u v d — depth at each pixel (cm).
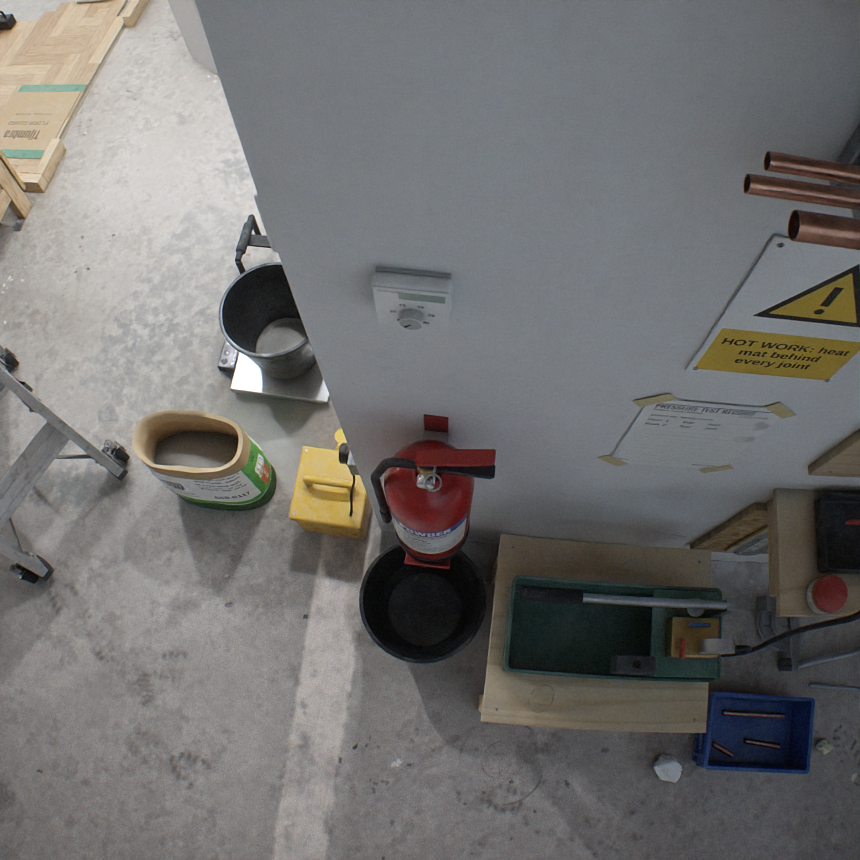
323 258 76.9
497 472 136.8
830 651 178.7
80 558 196.4
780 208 59.7
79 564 195.4
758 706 172.1
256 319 222.8
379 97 55.1
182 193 265.8
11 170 246.3
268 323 228.4
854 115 48.8
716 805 159.3
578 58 49.2
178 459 188.7
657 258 69.0
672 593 136.3
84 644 183.2
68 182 270.6
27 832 154.5
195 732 172.1
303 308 87.6
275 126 59.4
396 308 79.0
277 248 76.3
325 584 194.3
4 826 154.9
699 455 115.8
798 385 89.4
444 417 113.4
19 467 181.3
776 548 123.6
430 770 168.0
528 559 154.8
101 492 207.2
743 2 42.5
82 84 297.4
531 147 57.9
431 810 162.4
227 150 276.3
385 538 201.0
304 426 218.6
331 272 79.3
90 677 178.4
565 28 47.0
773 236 62.9
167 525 202.4
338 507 186.5
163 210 261.8
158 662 181.7
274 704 176.9
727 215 61.7
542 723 136.4
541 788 164.8
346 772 167.7
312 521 184.9
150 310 239.9
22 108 291.8
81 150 279.3
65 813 157.8
